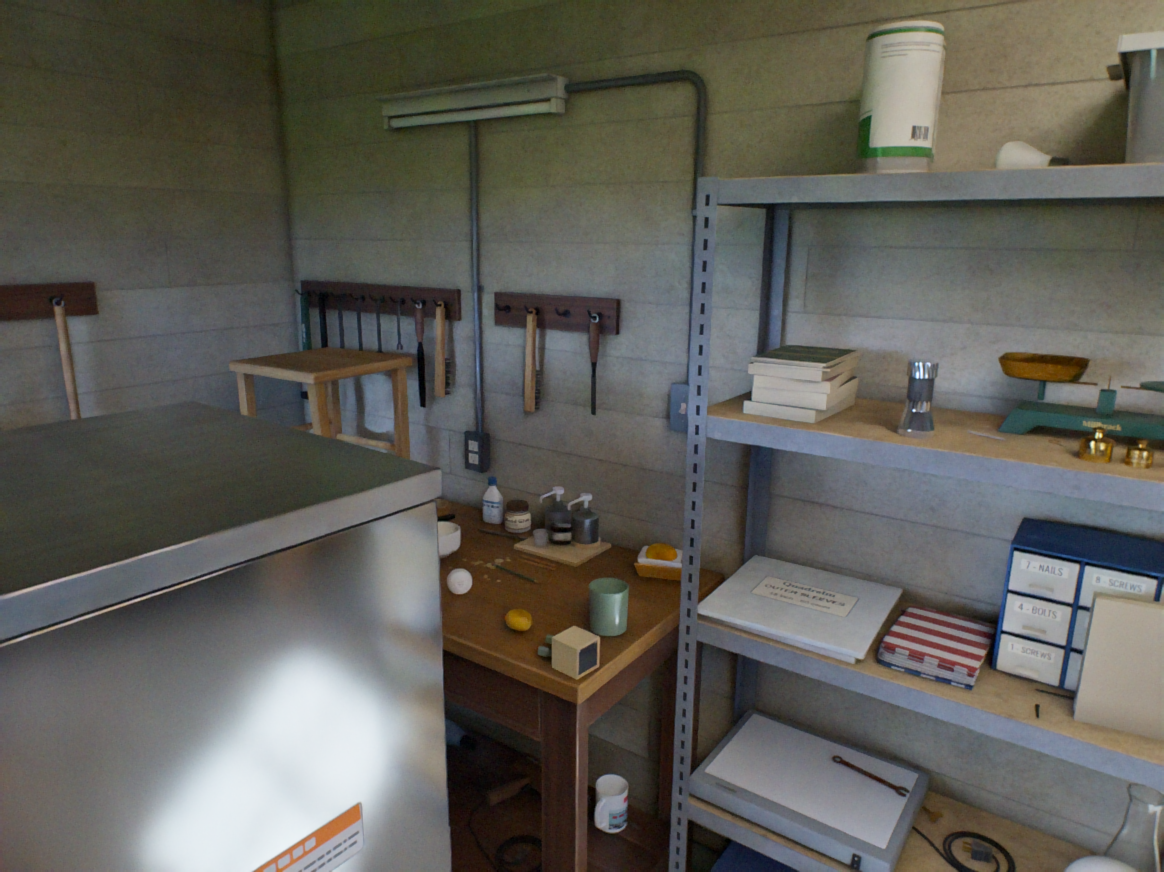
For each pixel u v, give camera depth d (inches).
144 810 35.61
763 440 56.52
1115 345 55.33
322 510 40.41
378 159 93.25
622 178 75.11
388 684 45.96
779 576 68.55
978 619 64.25
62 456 48.18
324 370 81.84
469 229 87.29
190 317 96.08
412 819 49.34
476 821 82.30
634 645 63.08
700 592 72.30
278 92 101.11
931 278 61.30
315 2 94.18
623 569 77.07
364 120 93.33
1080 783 62.23
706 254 56.14
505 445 90.50
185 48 90.95
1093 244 54.92
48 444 50.86
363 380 102.66
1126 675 48.45
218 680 37.45
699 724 82.43
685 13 68.43
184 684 36.15
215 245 97.30
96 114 84.47
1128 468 45.99
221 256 98.14
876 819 62.30
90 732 33.22
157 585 34.37
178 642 35.61
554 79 75.06
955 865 60.07
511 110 78.98
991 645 59.43
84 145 83.98
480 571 76.38
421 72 86.85
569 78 76.30
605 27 73.06
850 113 62.34
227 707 38.05
